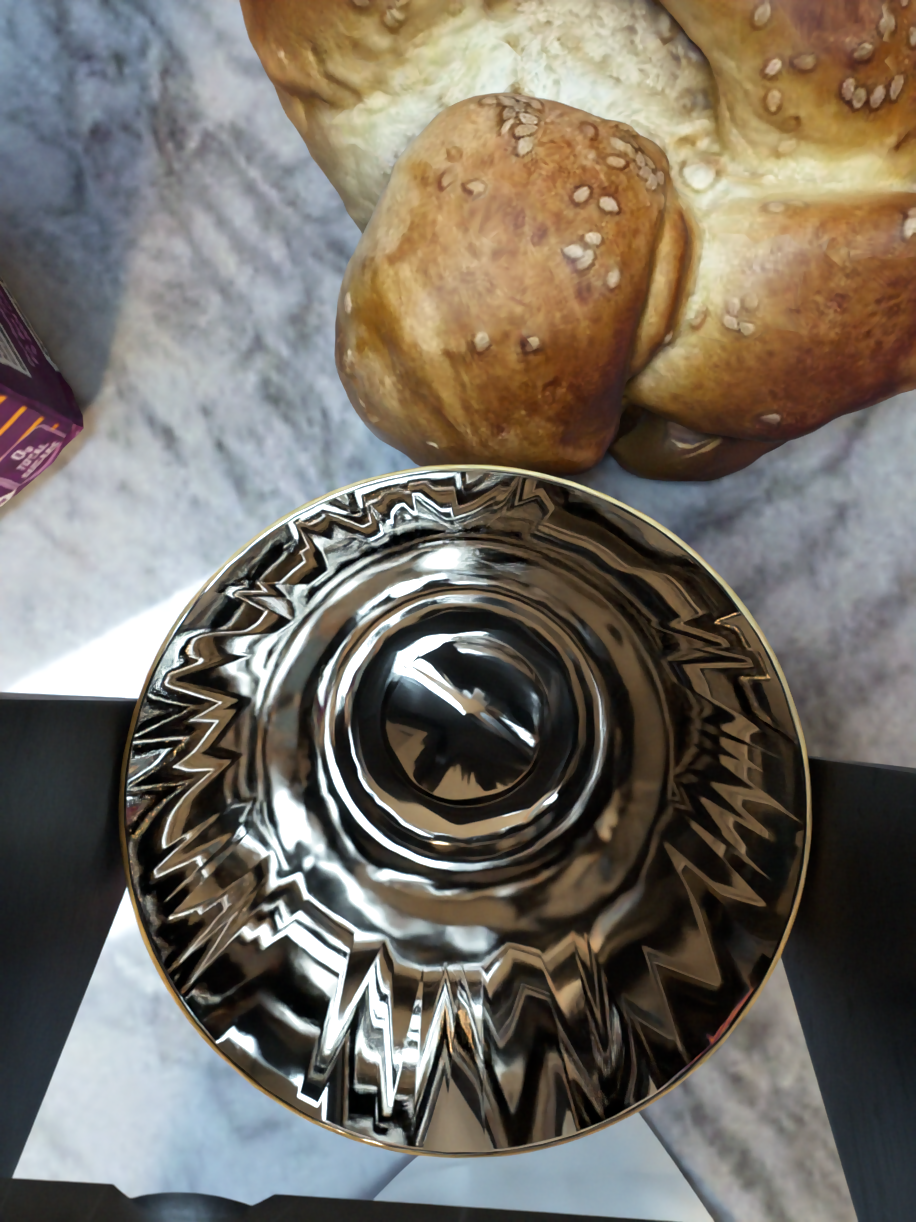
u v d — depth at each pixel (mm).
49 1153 207
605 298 149
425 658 205
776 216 155
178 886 127
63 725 96
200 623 121
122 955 207
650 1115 208
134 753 115
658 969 139
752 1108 208
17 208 207
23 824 88
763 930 119
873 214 154
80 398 207
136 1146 207
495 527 166
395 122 164
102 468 207
